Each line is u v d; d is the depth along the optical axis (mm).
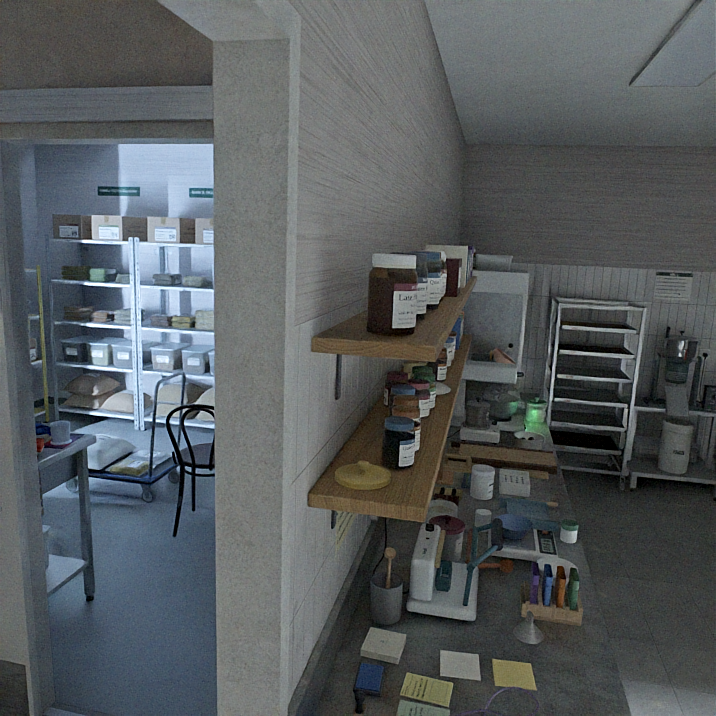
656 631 2997
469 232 5247
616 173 4912
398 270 2007
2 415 2020
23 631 2171
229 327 933
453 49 2632
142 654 2697
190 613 3006
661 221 4902
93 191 5957
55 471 2788
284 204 880
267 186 881
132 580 3271
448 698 1298
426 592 1572
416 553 1601
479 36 2452
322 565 1299
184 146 5671
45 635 2319
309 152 984
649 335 5076
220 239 911
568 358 5254
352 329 1174
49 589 2764
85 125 1818
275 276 903
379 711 1257
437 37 2485
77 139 1845
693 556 3754
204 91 1657
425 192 2570
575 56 2655
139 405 5732
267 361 930
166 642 2784
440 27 2367
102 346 5862
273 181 878
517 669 1396
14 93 1783
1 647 2209
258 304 916
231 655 1042
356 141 1293
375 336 1099
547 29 2339
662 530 4093
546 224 5099
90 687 2486
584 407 5298
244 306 922
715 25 2151
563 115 3857
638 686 2610
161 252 5857
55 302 6276
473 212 5210
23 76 1838
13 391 2021
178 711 2381
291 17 832
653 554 3763
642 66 2747
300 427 1058
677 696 2557
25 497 2162
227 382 951
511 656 1441
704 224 4837
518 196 5108
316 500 1124
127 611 3000
